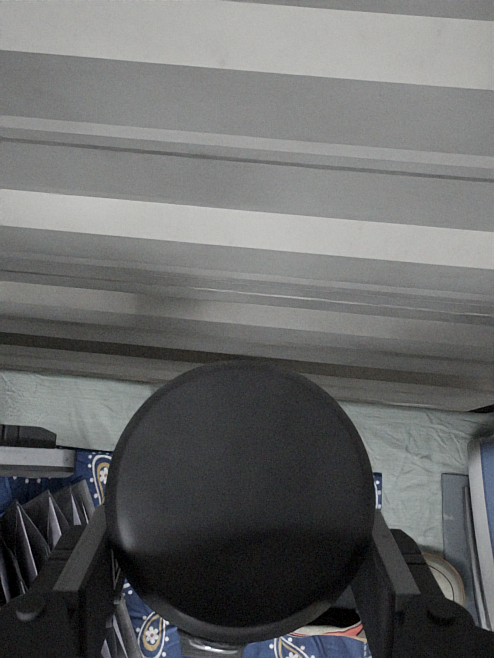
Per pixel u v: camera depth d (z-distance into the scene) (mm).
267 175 288
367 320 502
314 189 296
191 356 651
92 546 123
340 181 287
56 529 393
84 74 233
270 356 598
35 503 405
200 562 120
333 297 431
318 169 279
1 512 433
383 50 218
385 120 242
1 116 263
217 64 223
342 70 221
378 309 442
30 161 296
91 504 434
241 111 245
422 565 125
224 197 312
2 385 470
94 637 115
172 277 423
